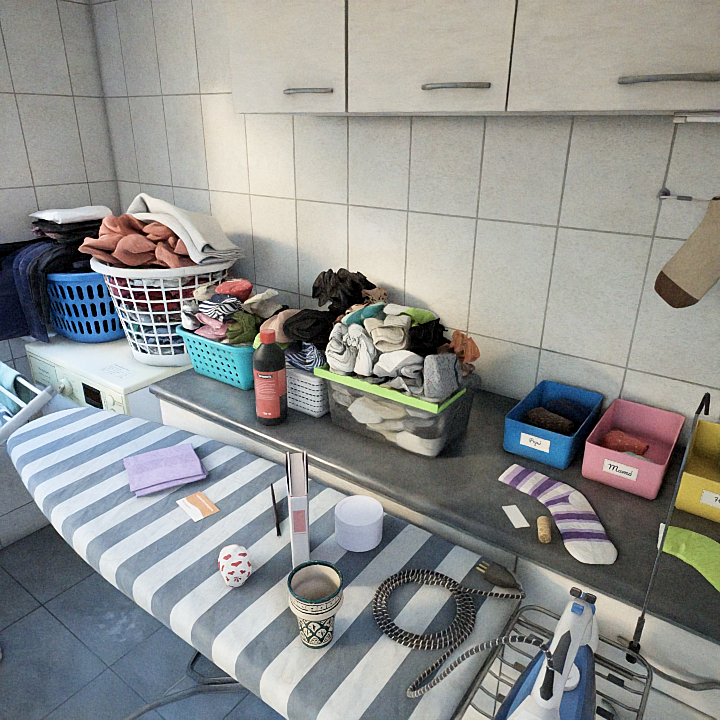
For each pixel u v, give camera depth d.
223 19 1.686
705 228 1.065
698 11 0.790
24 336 2.036
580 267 1.294
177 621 0.901
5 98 1.880
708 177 1.098
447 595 0.937
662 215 1.165
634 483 1.097
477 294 1.469
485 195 1.375
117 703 1.638
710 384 1.209
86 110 2.100
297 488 0.889
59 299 1.893
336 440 1.290
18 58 1.884
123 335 2.011
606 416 1.259
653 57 0.837
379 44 1.087
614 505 1.077
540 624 1.036
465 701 0.774
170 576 0.970
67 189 2.111
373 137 1.508
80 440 1.384
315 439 1.293
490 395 1.514
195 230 1.621
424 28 1.026
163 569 0.985
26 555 2.196
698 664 0.877
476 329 1.503
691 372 1.224
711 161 1.088
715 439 1.213
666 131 1.116
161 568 0.987
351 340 1.236
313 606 0.787
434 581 0.942
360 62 1.122
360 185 1.580
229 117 1.793
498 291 1.432
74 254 1.873
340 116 1.549
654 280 1.211
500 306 1.441
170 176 2.053
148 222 1.804
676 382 1.248
